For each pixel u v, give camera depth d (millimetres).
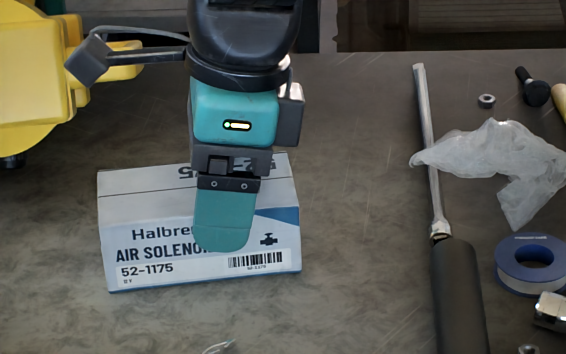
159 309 900
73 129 1091
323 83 1136
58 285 925
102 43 881
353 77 1142
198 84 856
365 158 1040
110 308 903
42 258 951
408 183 1010
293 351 861
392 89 1123
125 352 866
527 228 958
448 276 869
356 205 989
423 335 868
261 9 842
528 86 1082
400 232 960
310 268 930
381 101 1108
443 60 1160
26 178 1035
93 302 909
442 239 945
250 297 907
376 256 938
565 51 1164
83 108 1117
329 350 860
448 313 841
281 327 880
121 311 900
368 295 904
